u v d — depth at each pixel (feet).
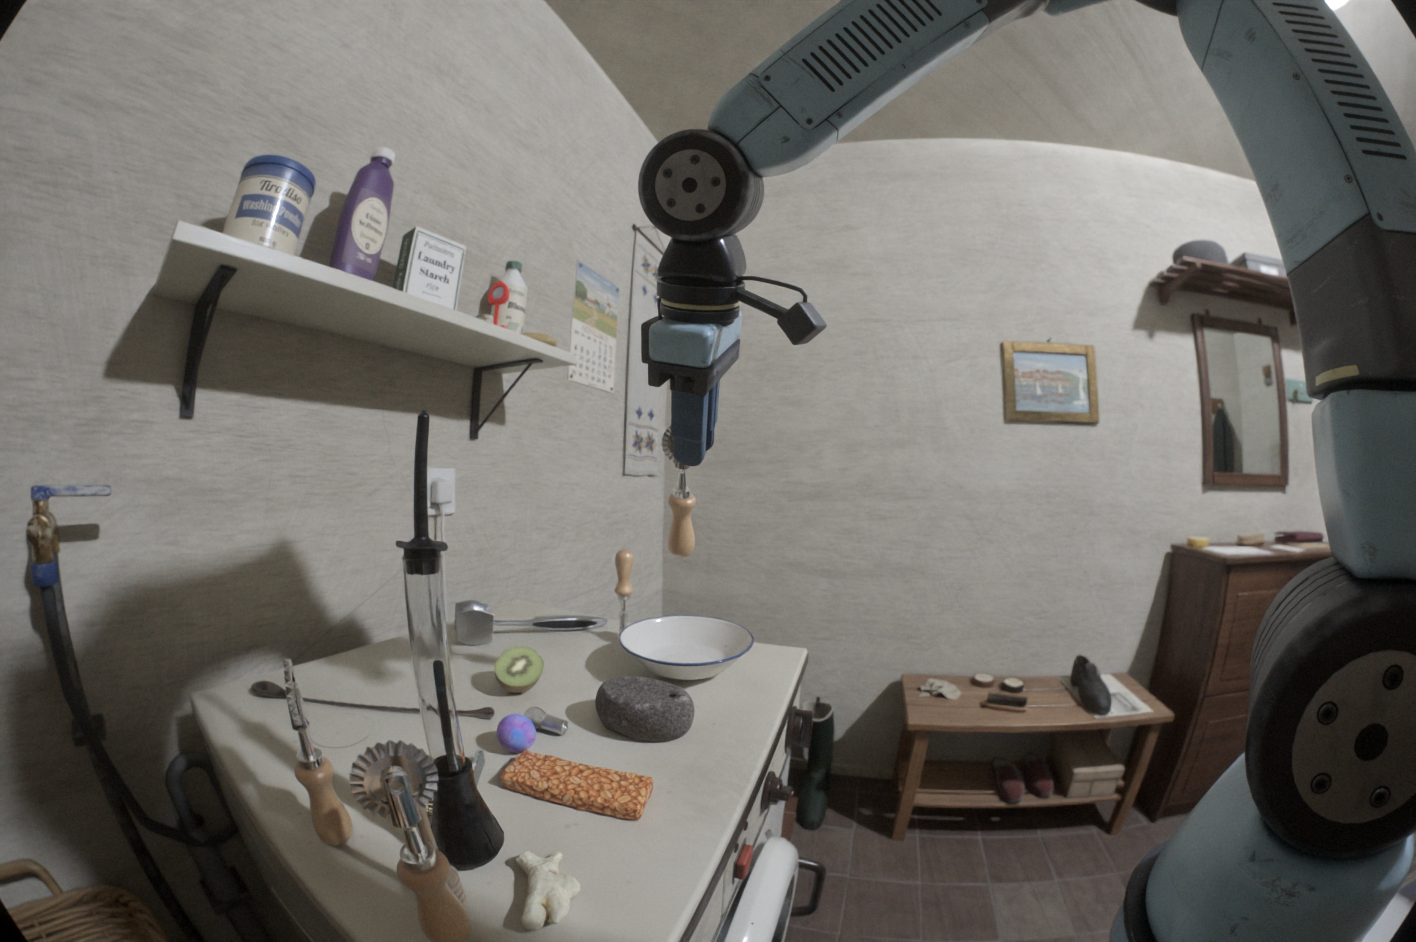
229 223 0.893
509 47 2.359
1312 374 0.326
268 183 0.942
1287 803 0.197
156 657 0.844
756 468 5.016
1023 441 4.026
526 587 3.143
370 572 1.941
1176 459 3.346
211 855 0.699
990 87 3.185
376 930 0.412
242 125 0.970
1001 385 4.107
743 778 1.070
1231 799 0.349
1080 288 3.740
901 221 4.438
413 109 1.820
